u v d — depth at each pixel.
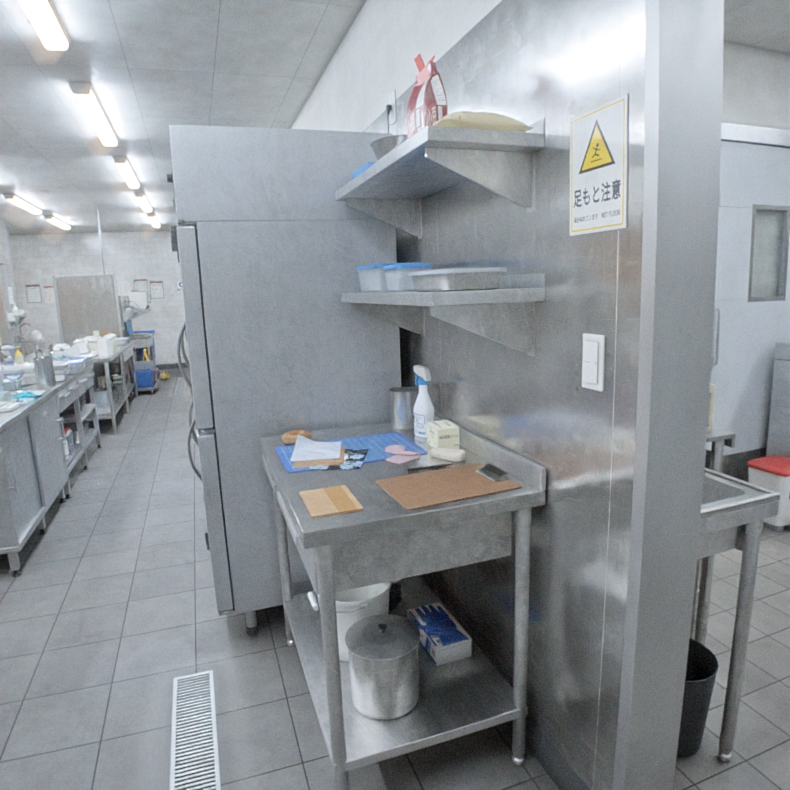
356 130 2.703
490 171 1.334
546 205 1.329
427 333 2.106
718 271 3.015
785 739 1.613
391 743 1.455
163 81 3.189
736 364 3.170
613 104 1.079
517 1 1.344
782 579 2.508
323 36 2.723
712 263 1.071
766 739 1.620
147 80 3.156
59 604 2.546
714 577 2.567
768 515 1.403
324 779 1.576
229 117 3.944
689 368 1.093
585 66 1.145
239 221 1.983
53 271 9.952
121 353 6.713
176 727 1.787
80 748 1.696
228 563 2.181
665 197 1.010
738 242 3.032
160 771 1.611
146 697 1.929
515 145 1.286
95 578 2.786
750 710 1.742
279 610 2.466
